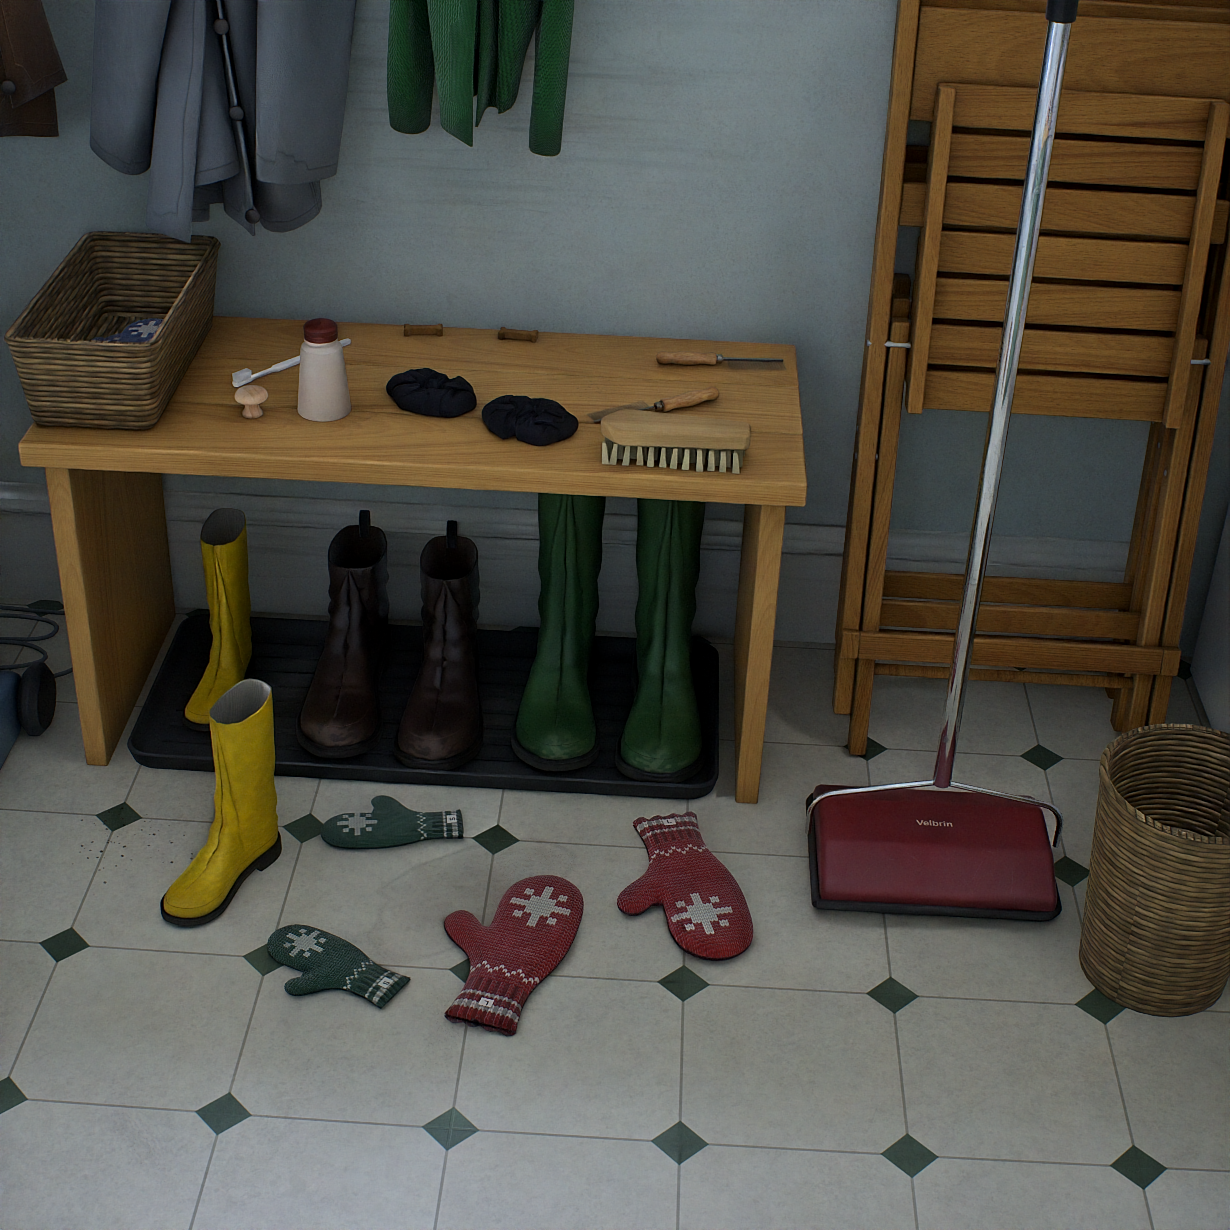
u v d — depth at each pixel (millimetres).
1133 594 2417
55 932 2090
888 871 2146
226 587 2406
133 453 2089
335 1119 1875
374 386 2242
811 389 2460
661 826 2253
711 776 2350
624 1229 1772
